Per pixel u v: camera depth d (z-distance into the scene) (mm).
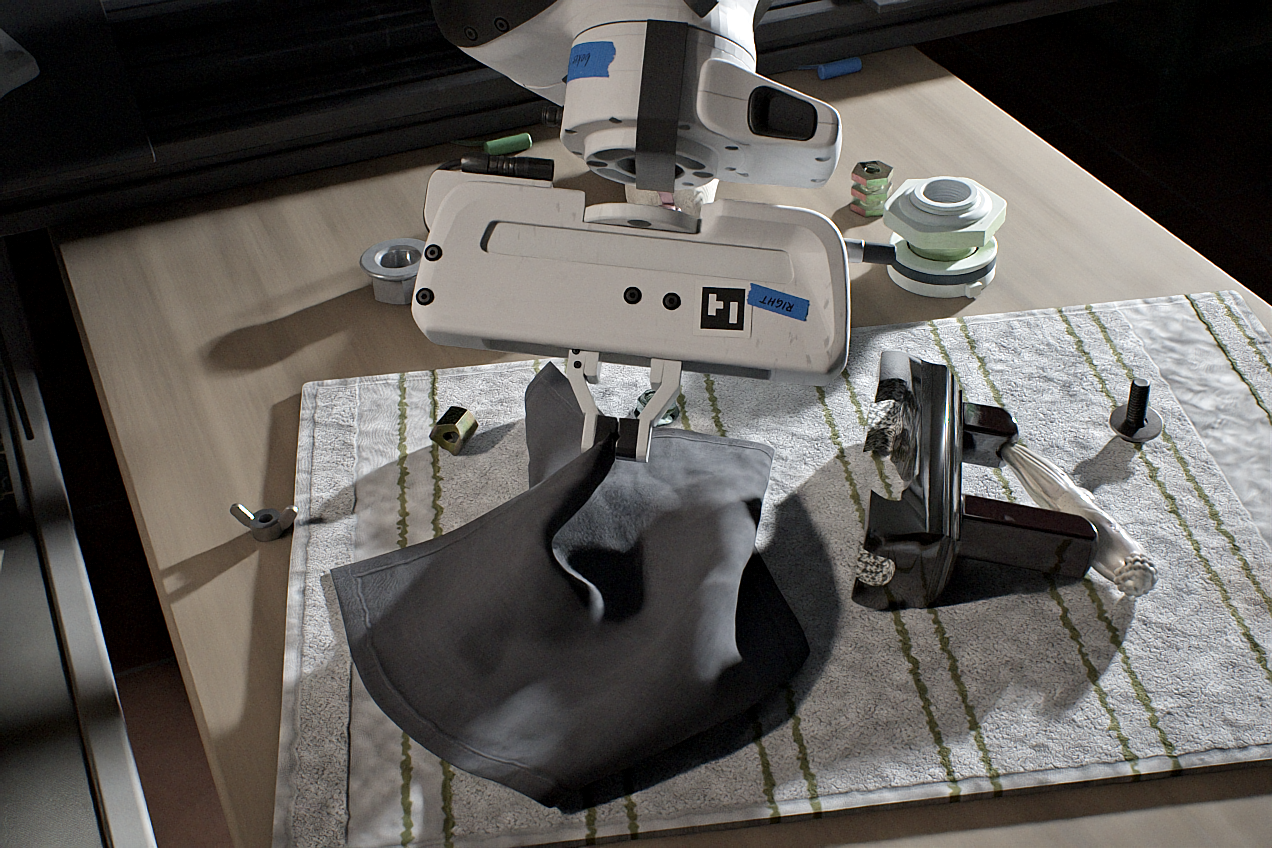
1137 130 2707
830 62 1212
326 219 1067
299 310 985
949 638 742
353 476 852
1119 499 811
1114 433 852
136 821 1252
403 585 784
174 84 1160
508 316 798
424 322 801
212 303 995
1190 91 2805
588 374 800
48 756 1312
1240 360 896
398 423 886
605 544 780
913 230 943
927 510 743
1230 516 798
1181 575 767
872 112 1148
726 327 793
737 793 679
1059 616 750
